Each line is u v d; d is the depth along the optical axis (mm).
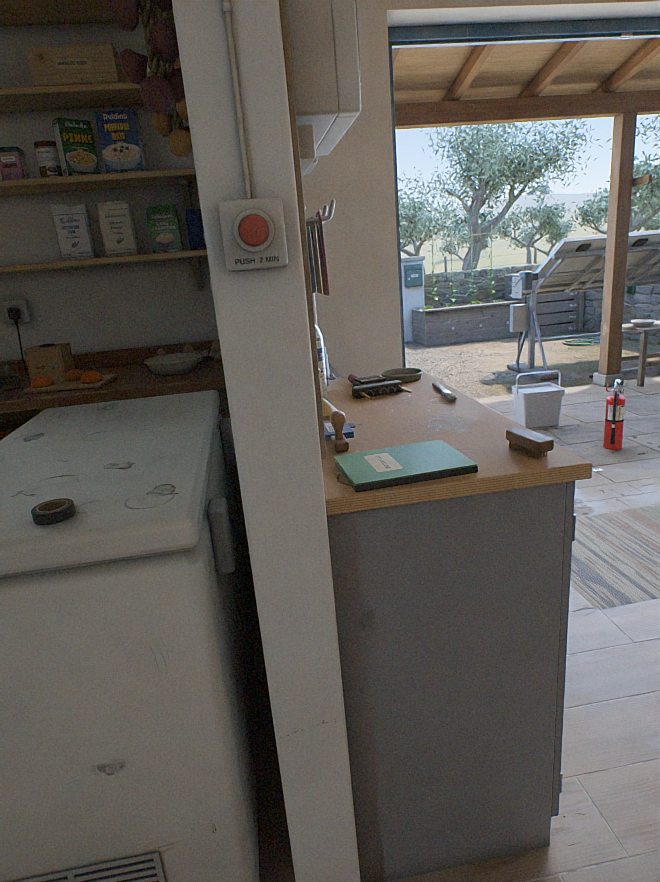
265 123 677
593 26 2460
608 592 2041
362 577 944
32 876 999
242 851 1060
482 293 8480
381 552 936
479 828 1153
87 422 1505
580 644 1792
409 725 1049
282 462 802
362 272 2453
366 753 1052
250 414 775
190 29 639
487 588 988
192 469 1068
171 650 912
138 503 928
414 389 1565
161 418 1478
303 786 975
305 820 998
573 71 4081
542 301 7814
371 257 2441
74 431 1423
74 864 1005
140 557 875
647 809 1258
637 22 2482
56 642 878
